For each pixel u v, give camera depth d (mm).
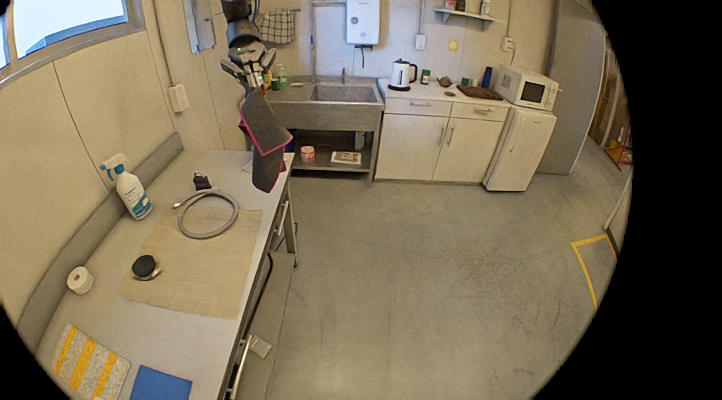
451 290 1267
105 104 705
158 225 750
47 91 469
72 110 572
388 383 887
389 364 971
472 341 972
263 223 754
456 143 1844
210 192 852
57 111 516
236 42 490
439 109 1713
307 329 1176
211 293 555
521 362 744
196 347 437
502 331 959
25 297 340
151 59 909
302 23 1921
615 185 1620
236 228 738
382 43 1914
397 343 1060
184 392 339
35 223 439
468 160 1912
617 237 952
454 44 1791
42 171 475
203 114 1380
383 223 1783
